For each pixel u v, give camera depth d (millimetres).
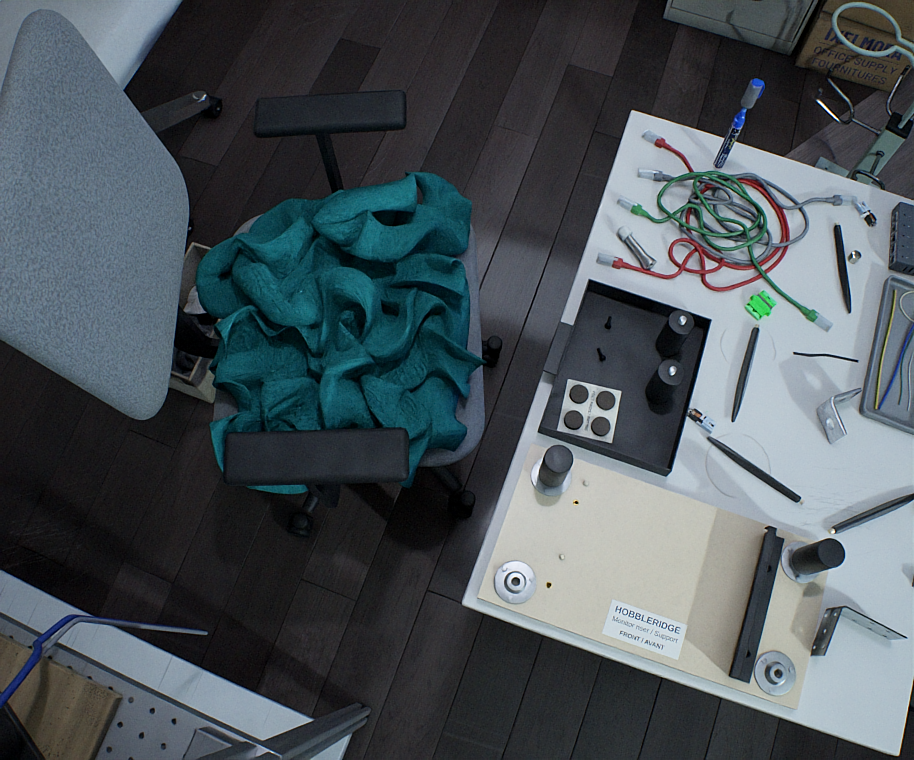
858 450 892
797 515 867
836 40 1855
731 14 1945
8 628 736
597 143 1897
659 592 827
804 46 1909
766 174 1032
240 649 1496
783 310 959
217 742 663
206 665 1486
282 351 1194
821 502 871
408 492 1601
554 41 2021
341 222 1174
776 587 824
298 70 2008
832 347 940
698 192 987
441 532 1570
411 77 1987
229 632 1508
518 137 1908
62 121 814
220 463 1105
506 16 2058
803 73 1970
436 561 1549
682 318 870
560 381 931
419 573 1542
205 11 2101
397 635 1500
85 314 847
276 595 1532
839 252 980
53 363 802
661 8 2059
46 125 784
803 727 1413
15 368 1724
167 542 1574
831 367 930
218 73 2015
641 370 933
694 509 858
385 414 1111
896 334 940
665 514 857
